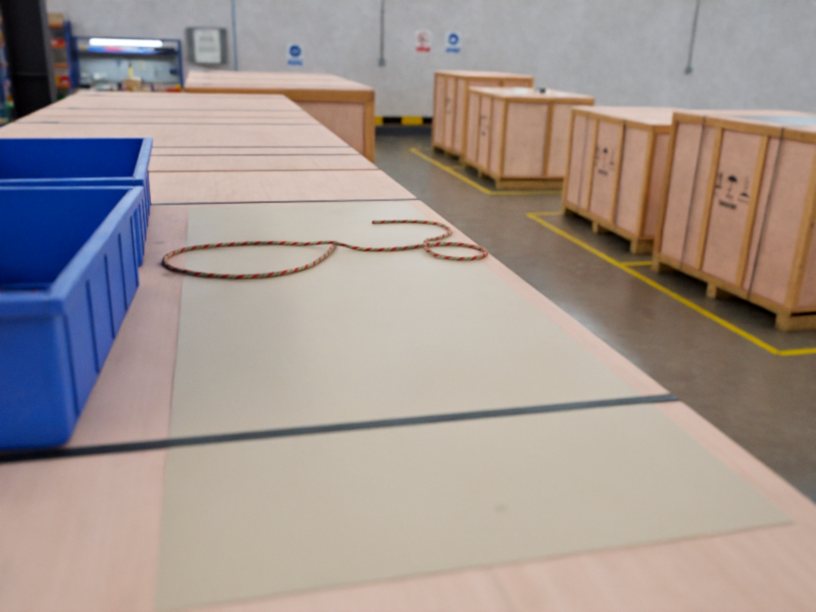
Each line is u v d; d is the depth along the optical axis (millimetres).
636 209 6841
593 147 7576
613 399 722
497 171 9817
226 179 1773
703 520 543
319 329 875
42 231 960
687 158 5887
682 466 612
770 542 522
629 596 466
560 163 9833
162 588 459
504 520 535
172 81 13629
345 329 878
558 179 9876
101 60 13241
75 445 615
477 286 1049
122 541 501
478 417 680
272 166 1971
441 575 479
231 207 1481
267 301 962
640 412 701
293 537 509
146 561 483
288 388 725
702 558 503
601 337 4866
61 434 602
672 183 6080
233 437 632
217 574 472
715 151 5560
